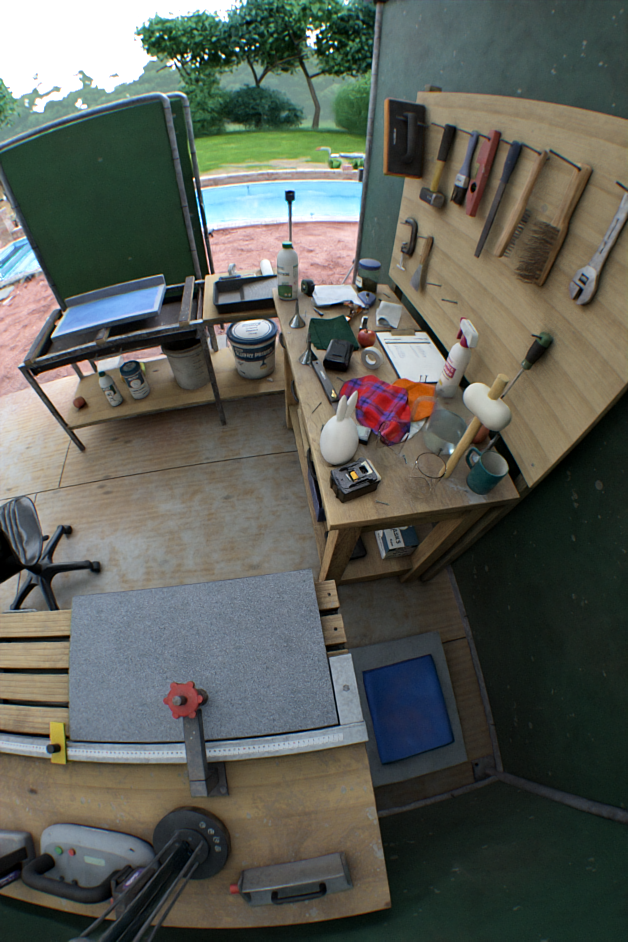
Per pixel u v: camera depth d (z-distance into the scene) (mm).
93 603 737
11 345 2862
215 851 487
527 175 452
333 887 465
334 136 13902
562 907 301
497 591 1142
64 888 342
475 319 836
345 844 516
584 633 719
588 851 419
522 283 615
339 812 551
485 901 411
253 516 1797
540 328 609
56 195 1170
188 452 2010
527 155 421
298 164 7661
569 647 774
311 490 1582
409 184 906
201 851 479
